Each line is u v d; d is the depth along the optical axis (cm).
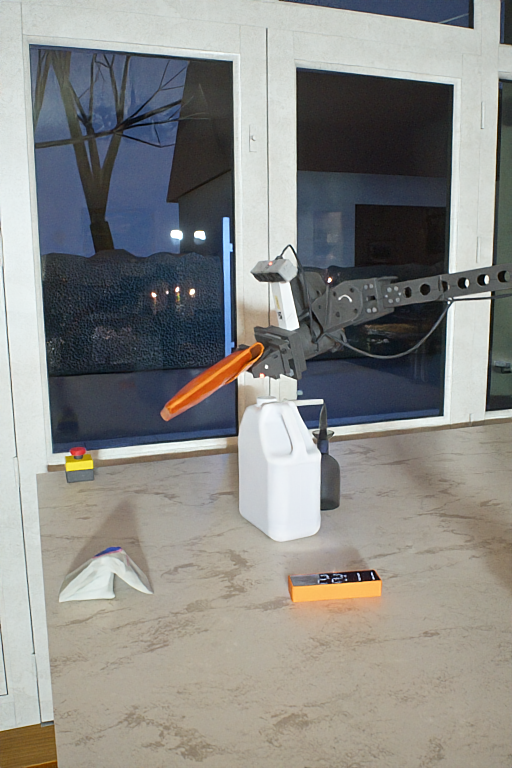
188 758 69.1
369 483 160.8
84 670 85.1
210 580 110.7
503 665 84.8
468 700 77.9
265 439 125.1
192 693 80.3
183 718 75.6
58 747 70.7
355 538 127.5
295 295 100.3
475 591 105.1
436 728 73.1
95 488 159.4
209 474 169.8
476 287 83.7
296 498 124.2
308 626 95.6
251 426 129.7
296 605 101.8
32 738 195.8
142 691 80.7
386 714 75.7
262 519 127.3
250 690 80.8
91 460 164.8
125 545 125.4
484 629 93.7
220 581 110.3
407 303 90.1
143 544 125.9
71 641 92.1
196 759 68.9
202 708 77.4
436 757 68.5
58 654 88.8
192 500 150.3
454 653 87.9
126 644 91.3
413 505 145.1
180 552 122.1
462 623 95.5
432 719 74.6
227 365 90.6
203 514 141.4
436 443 197.4
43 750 190.7
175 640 92.3
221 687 81.4
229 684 82.0
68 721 75.0
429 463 176.8
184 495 153.8
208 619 98.0
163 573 113.4
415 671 84.0
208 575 112.5
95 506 146.9
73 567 116.0
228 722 74.8
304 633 93.7
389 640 91.5
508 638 91.1
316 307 96.5
